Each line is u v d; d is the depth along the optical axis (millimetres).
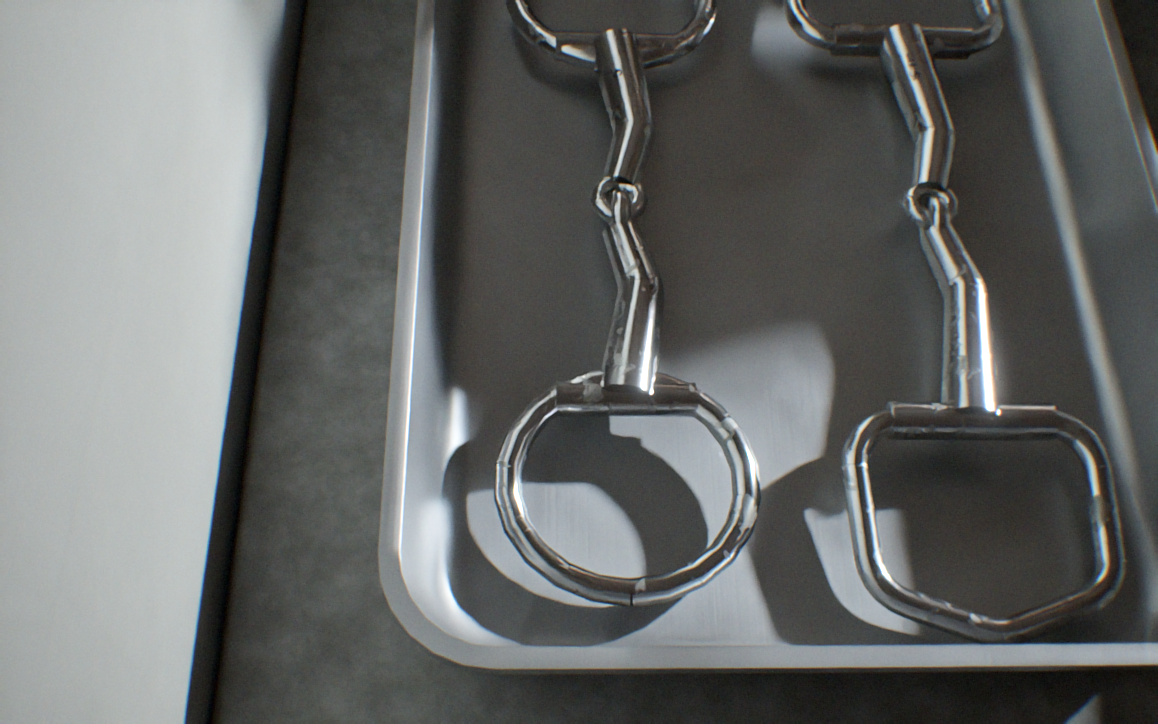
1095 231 412
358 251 405
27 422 210
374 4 459
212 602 337
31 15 209
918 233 420
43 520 217
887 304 406
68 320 228
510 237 410
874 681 346
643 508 366
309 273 400
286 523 358
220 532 345
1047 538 369
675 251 411
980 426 368
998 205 428
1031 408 370
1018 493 375
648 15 462
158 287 284
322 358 385
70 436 230
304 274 400
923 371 394
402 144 428
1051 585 361
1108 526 358
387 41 450
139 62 268
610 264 407
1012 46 465
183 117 303
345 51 447
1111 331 398
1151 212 385
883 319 403
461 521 360
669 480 371
